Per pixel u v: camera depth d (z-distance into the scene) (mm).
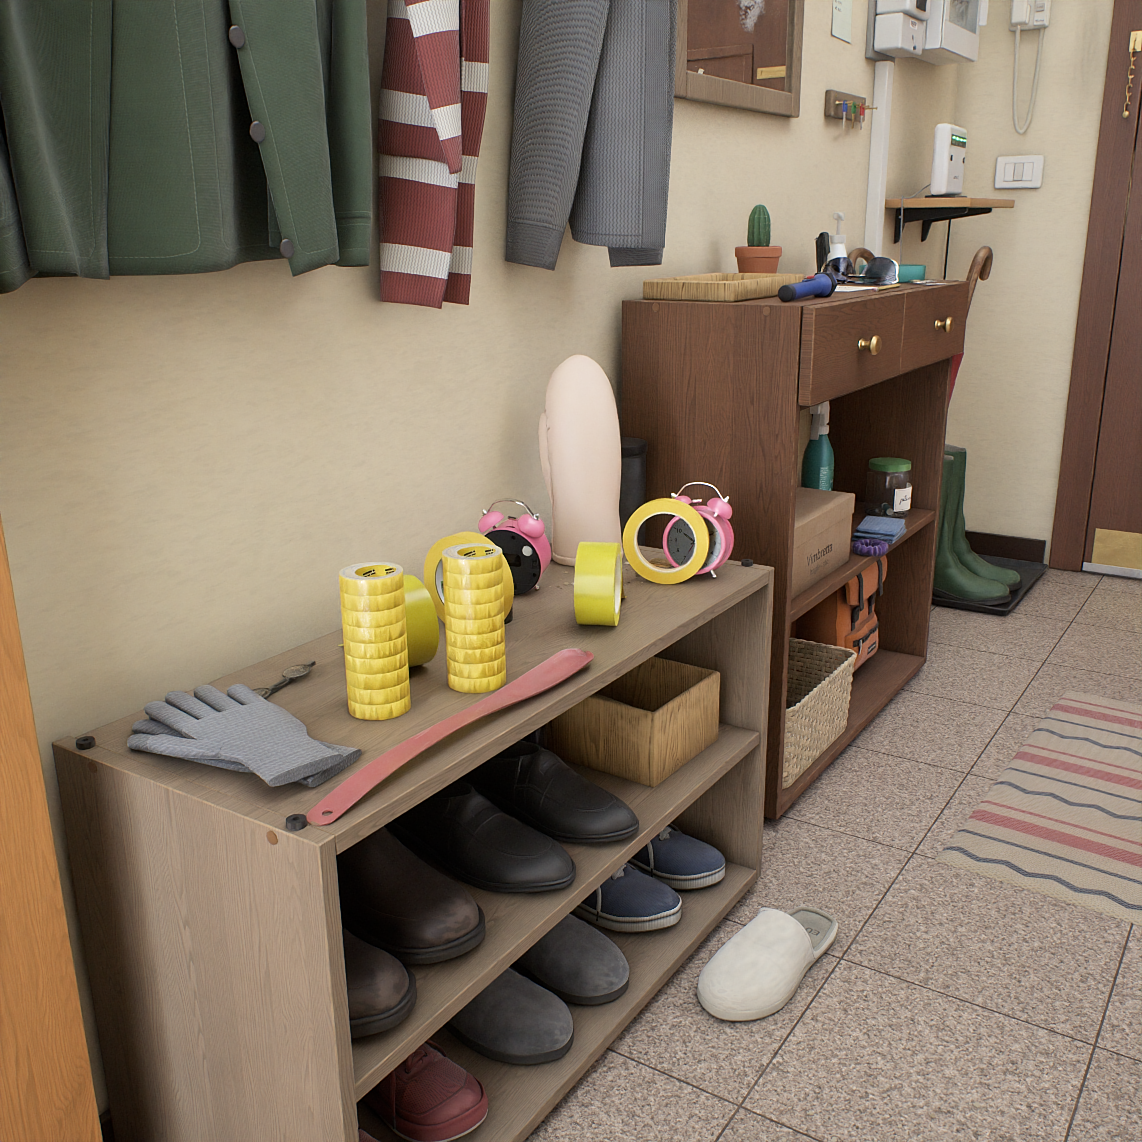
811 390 1599
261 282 1160
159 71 932
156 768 972
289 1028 928
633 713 1410
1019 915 1588
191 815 928
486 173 1434
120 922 1034
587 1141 1204
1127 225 2852
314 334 1232
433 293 1276
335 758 939
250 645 1223
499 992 1290
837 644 2198
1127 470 2994
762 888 1659
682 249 1889
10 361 951
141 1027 1062
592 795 1318
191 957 983
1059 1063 1308
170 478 1104
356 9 1099
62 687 1039
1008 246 3029
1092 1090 1267
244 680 1157
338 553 1314
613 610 1259
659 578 1452
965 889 1651
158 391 1077
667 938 1482
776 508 1670
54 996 922
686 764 1482
